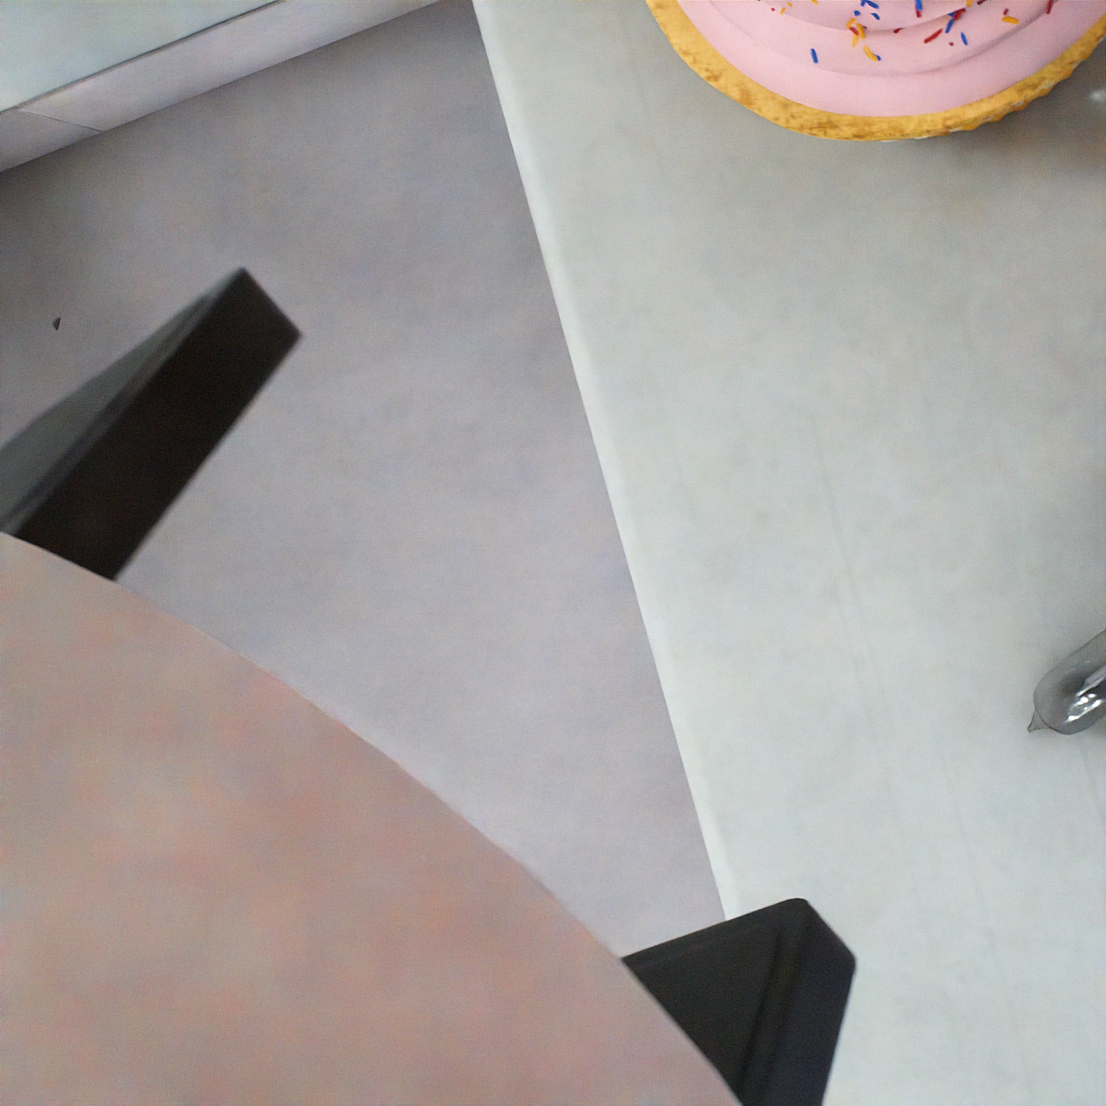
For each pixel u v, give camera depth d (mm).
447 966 58
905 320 245
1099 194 237
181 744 57
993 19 197
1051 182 238
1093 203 237
